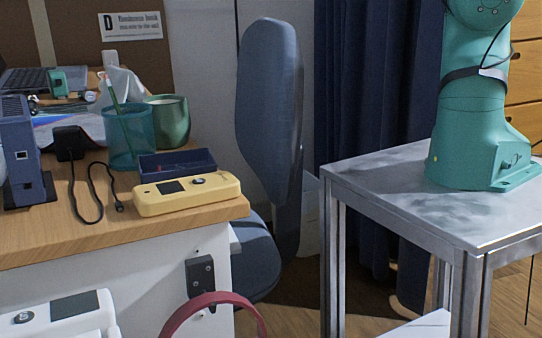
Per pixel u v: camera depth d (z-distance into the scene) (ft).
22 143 2.557
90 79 5.400
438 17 4.848
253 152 4.339
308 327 5.672
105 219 2.568
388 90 5.542
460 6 2.879
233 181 2.729
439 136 3.402
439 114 3.387
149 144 3.471
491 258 2.799
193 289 2.724
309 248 6.902
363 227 6.417
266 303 6.062
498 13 2.818
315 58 7.236
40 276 2.479
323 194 3.792
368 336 5.532
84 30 6.179
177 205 2.599
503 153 3.340
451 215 3.033
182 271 2.745
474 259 2.749
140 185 2.715
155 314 2.759
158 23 6.454
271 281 3.809
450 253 2.886
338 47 6.834
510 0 2.790
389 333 4.276
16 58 5.994
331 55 6.997
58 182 3.000
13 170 2.576
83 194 2.841
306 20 7.209
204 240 2.740
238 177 7.517
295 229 4.429
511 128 3.418
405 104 5.985
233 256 3.972
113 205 2.706
